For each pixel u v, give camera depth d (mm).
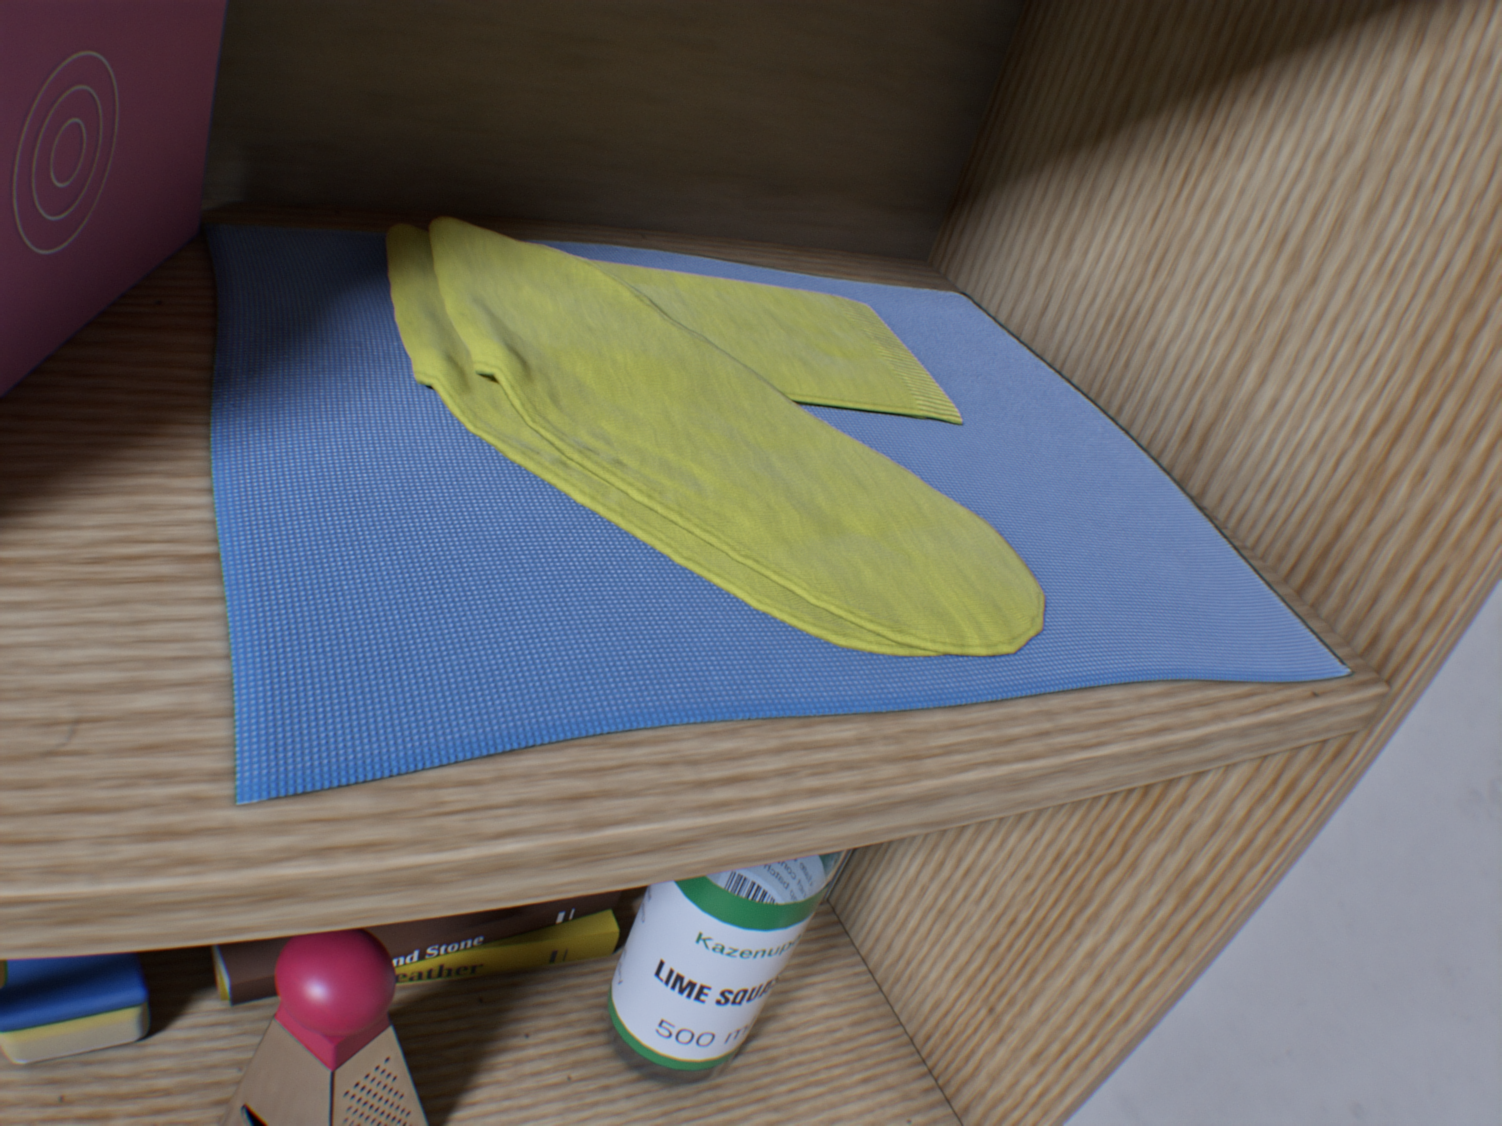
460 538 261
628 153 429
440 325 325
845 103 452
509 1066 472
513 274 360
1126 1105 617
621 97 414
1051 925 459
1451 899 449
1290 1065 521
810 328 400
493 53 384
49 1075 396
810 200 474
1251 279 369
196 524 240
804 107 446
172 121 302
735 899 412
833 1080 509
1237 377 377
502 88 394
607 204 439
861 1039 531
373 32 363
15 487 231
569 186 428
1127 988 422
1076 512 355
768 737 237
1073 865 448
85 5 231
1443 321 307
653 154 433
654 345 346
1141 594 324
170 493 245
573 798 210
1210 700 293
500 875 200
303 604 228
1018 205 465
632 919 555
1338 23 327
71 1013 388
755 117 440
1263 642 323
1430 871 460
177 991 450
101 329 290
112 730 190
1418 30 301
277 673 211
